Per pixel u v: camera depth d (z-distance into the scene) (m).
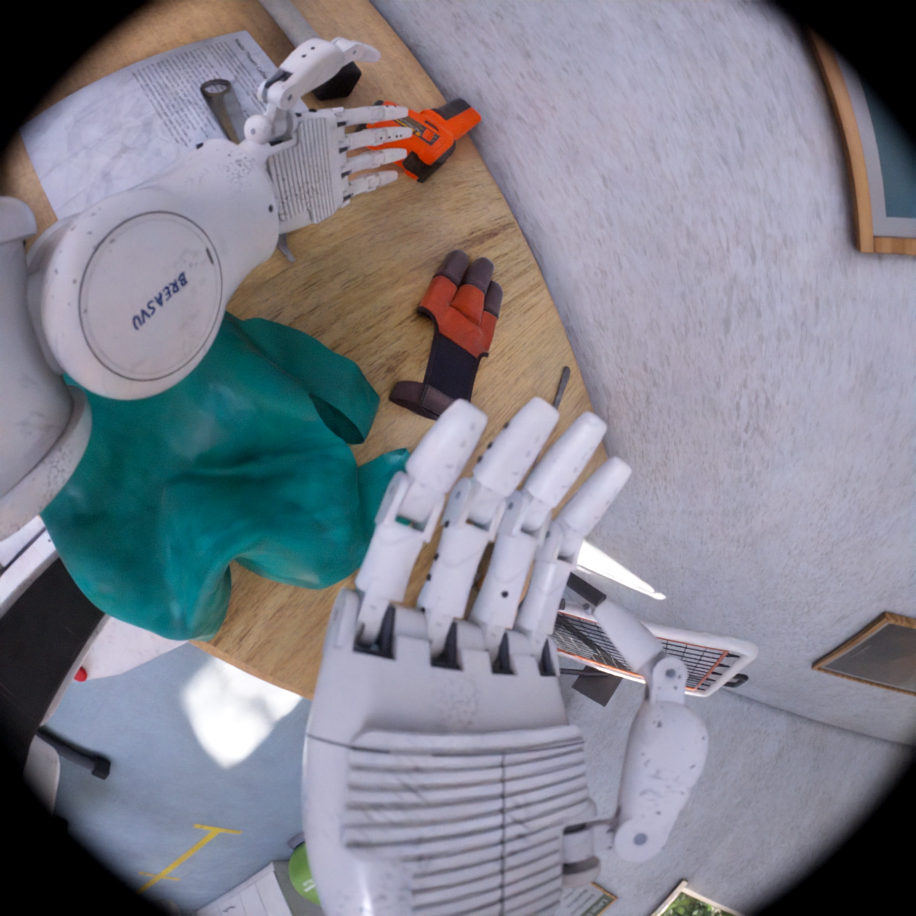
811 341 0.214
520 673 0.079
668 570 0.753
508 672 0.079
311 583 0.193
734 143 0.142
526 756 0.055
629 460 0.588
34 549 0.195
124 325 0.059
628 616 0.090
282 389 0.181
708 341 0.323
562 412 0.474
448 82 0.245
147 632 0.369
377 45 0.182
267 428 0.187
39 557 0.200
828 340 0.195
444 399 0.273
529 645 0.093
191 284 0.078
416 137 0.214
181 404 0.170
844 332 0.174
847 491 0.255
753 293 0.239
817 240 0.145
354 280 0.249
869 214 0.079
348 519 0.225
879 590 0.240
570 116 0.222
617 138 0.215
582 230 0.335
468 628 0.085
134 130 0.084
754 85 0.082
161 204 0.052
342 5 0.129
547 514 0.104
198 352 0.095
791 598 0.450
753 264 0.218
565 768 0.056
